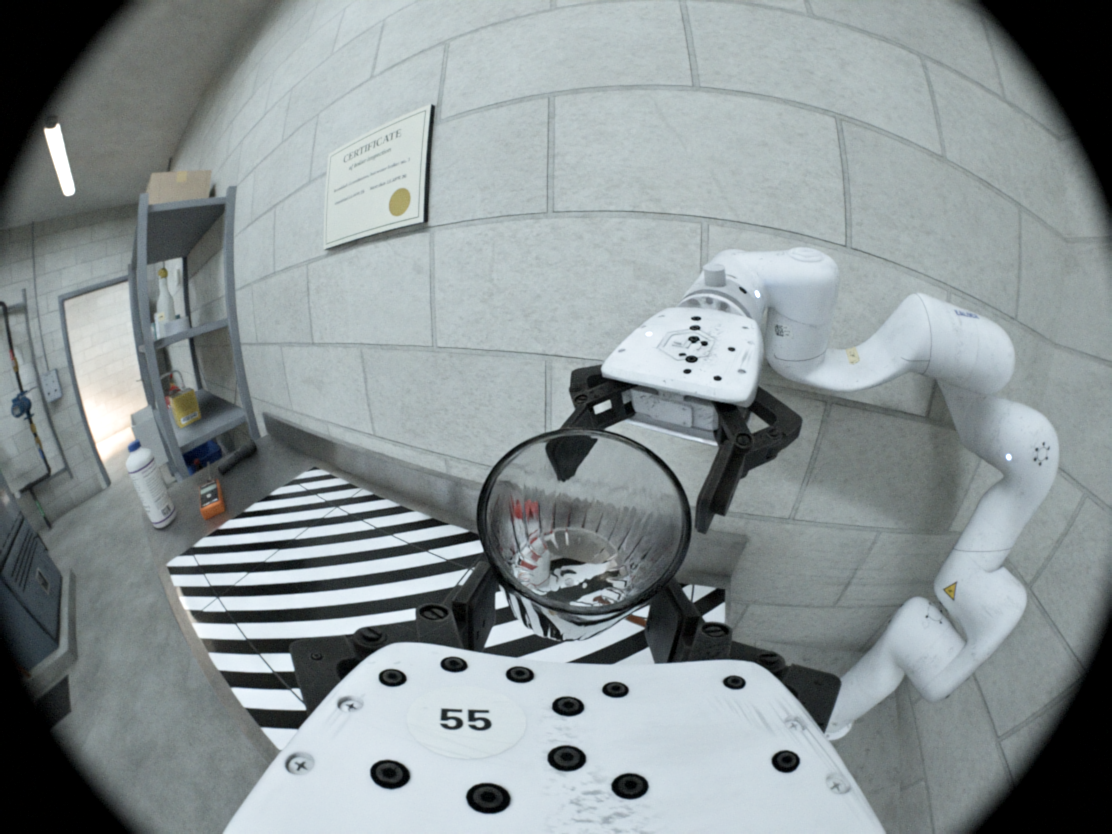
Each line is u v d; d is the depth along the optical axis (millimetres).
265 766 423
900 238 247
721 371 190
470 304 516
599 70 312
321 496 673
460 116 401
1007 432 126
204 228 792
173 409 819
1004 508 127
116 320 2231
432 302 539
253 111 537
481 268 489
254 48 427
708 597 459
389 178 469
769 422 189
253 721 186
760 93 251
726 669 59
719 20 209
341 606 415
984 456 171
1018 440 109
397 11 316
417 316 559
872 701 223
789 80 222
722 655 73
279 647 309
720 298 237
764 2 160
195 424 875
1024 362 163
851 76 170
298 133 510
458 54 349
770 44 202
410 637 83
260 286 738
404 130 425
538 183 413
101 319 1906
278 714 213
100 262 982
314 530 565
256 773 376
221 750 374
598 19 266
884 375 233
